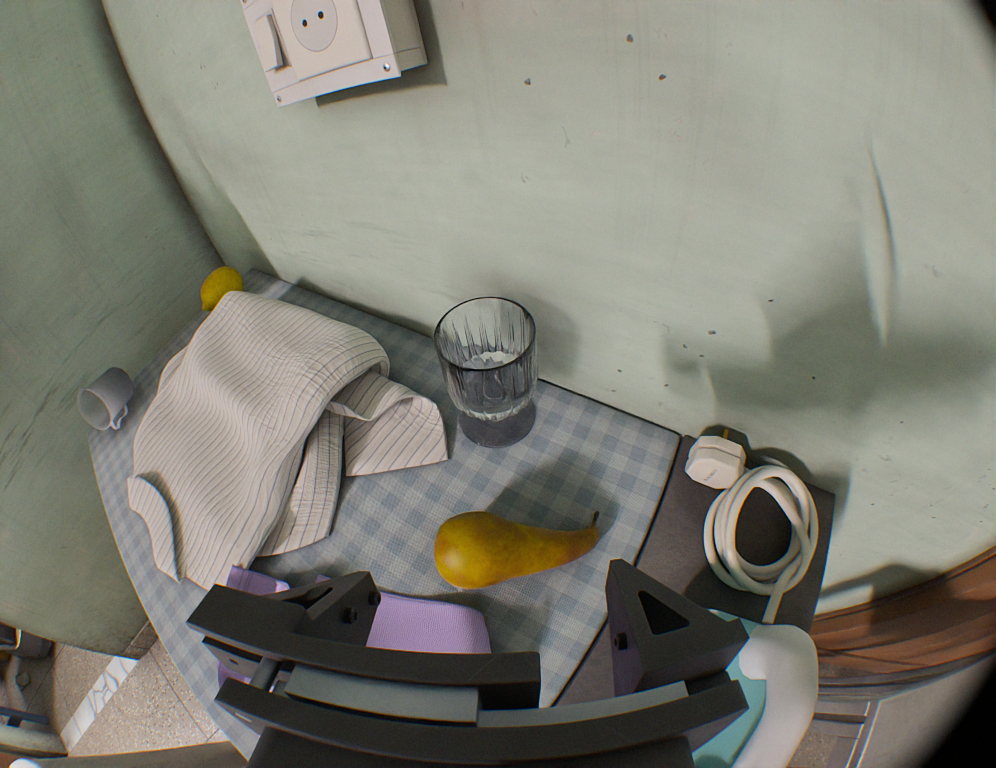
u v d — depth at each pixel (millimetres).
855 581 224
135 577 279
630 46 127
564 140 192
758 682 97
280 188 417
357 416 352
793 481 198
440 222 307
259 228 543
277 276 645
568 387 366
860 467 167
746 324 192
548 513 285
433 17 169
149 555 300
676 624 71
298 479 320
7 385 397
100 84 388
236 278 588
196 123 419
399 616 242
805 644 77
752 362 205
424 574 268
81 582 566
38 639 576
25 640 495
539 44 153
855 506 186
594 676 183
